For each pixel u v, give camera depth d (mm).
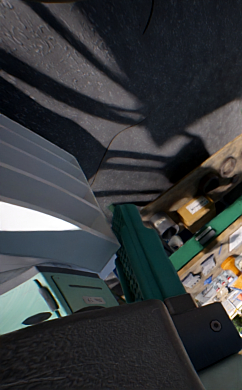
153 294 85
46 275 458
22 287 446
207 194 1877
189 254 1397
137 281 89
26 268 509
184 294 89
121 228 105
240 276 1693
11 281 462
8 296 444
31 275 460
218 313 80
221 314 80
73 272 544
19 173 95
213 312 79
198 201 1858
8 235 77
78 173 164
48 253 86
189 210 1819
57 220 81
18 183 97
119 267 113
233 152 1846
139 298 97
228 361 68
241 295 10322
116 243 109
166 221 1633
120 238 114
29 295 439
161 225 1615
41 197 102
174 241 1841
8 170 94
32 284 445
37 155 146
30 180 97
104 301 561
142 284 87
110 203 1544
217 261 1658
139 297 96
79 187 141
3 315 434
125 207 117
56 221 81
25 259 499
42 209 79
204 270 1501
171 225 1623
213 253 1467
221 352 69
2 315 434
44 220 79
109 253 109
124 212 113
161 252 104
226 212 1503
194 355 64
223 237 1406
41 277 451
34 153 145
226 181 2084
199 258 1358
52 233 83
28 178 97
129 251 97
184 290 93
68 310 429
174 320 70
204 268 1486
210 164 1729
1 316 434
